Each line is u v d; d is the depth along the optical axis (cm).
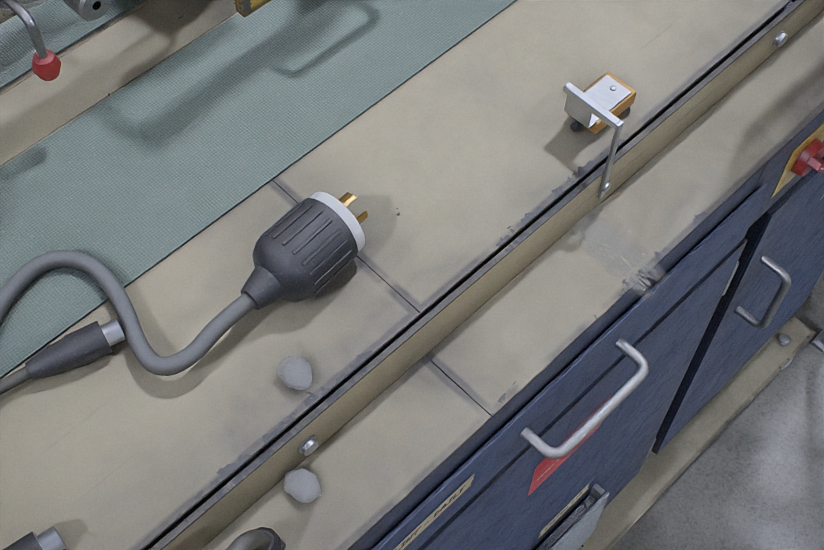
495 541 117.3
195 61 97.0
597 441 123.5
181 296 85.1
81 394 80.8
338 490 83.4
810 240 143.0
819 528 173.4
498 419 88.7
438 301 105.4
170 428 79.5
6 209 88.7
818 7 108.0
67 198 89.3
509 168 91.9
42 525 75.7
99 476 77.6
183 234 87.7
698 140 101.0
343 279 86.1
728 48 99.1
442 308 85.8
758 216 112.3
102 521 75.9
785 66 105.7
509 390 87.8
